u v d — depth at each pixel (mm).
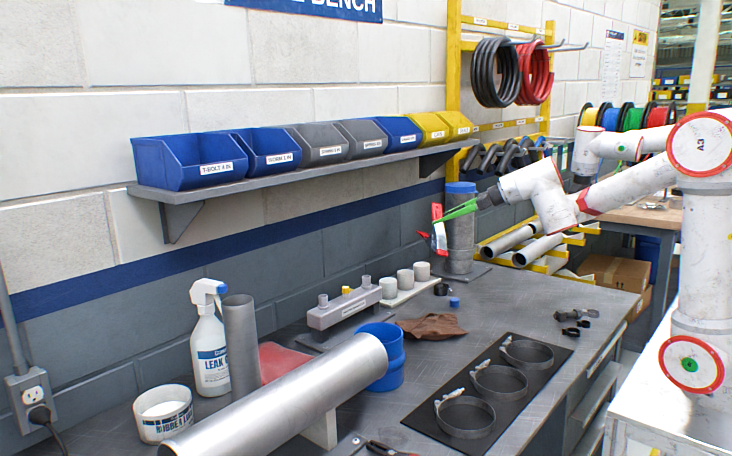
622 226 2637
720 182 883
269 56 1312
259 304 1420
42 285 986
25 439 1005
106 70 1015
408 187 1881
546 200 1232
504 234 2348
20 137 921
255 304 1404
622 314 1475
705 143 880
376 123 1463
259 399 838
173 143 1132
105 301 1085
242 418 797
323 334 1341
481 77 1896
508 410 1046
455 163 1999
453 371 1207
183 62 1136
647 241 3451
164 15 1087
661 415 1064
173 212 1130
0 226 918
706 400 1080
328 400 910
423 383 1162
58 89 959
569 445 1365
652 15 4172
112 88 1033
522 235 2268
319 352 1314
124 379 1145
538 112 2692
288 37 1350
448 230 1794
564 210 1222
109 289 1087
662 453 1934
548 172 1232
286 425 837
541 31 2427
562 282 1730
